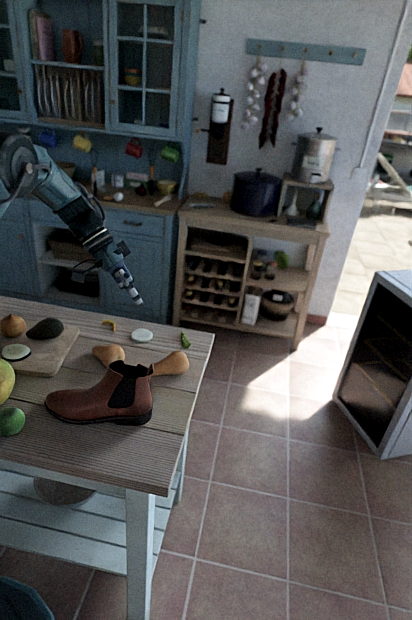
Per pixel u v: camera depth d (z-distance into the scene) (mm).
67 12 2392
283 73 2325
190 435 2086
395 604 1481
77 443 924
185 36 2125
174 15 2087
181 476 1648
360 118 2412
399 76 2273
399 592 1518
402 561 1619
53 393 984
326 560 1594
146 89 2292
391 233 5394
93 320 1368
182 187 2642
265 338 2927
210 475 1889
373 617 1438
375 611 1455
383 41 2208
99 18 2377
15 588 1200
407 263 4490
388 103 2347
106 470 869
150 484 851
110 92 2332
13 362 1117
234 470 1924
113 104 2363
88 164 2839
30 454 886
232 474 1904
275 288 2627
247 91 2450
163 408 1044
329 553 1619
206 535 1638
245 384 2471
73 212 783
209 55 2390
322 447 2094
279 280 2712
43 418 978
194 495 1790
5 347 1158
